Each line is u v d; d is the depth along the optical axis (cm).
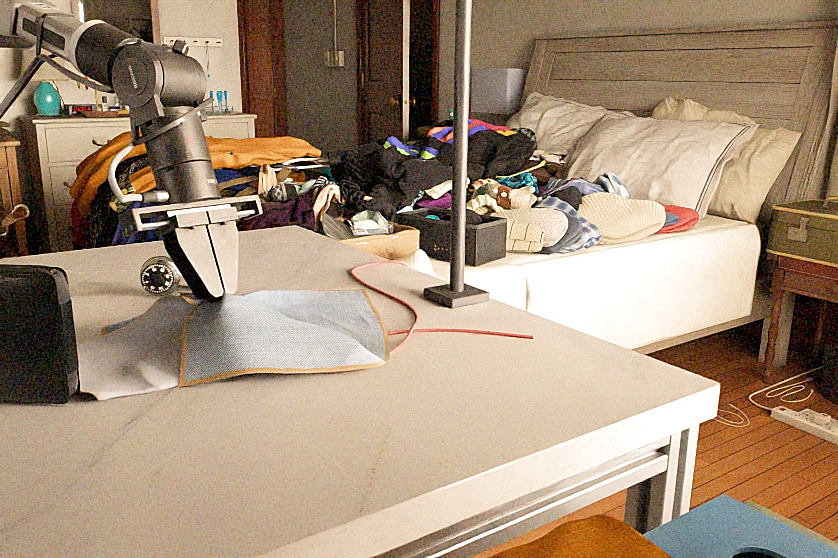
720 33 320.7
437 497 50.8
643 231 231.7
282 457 54.6
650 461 66.7
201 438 57.3
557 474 57.7
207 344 68.5
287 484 51.0
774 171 280.0
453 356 74.5
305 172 673.2
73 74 76.0
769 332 276.3
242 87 774.8
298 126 675.3
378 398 64.7
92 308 88.3
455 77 85.9
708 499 204.3
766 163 279.8
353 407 62.9
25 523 46.4
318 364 68.5
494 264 202.7
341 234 195.7
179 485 50.8
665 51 342.7
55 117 413.4
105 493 49.7
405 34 483.8
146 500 49.0
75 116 418.5
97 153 272.3
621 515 196.4
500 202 241.4
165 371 67.9
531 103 383.7
